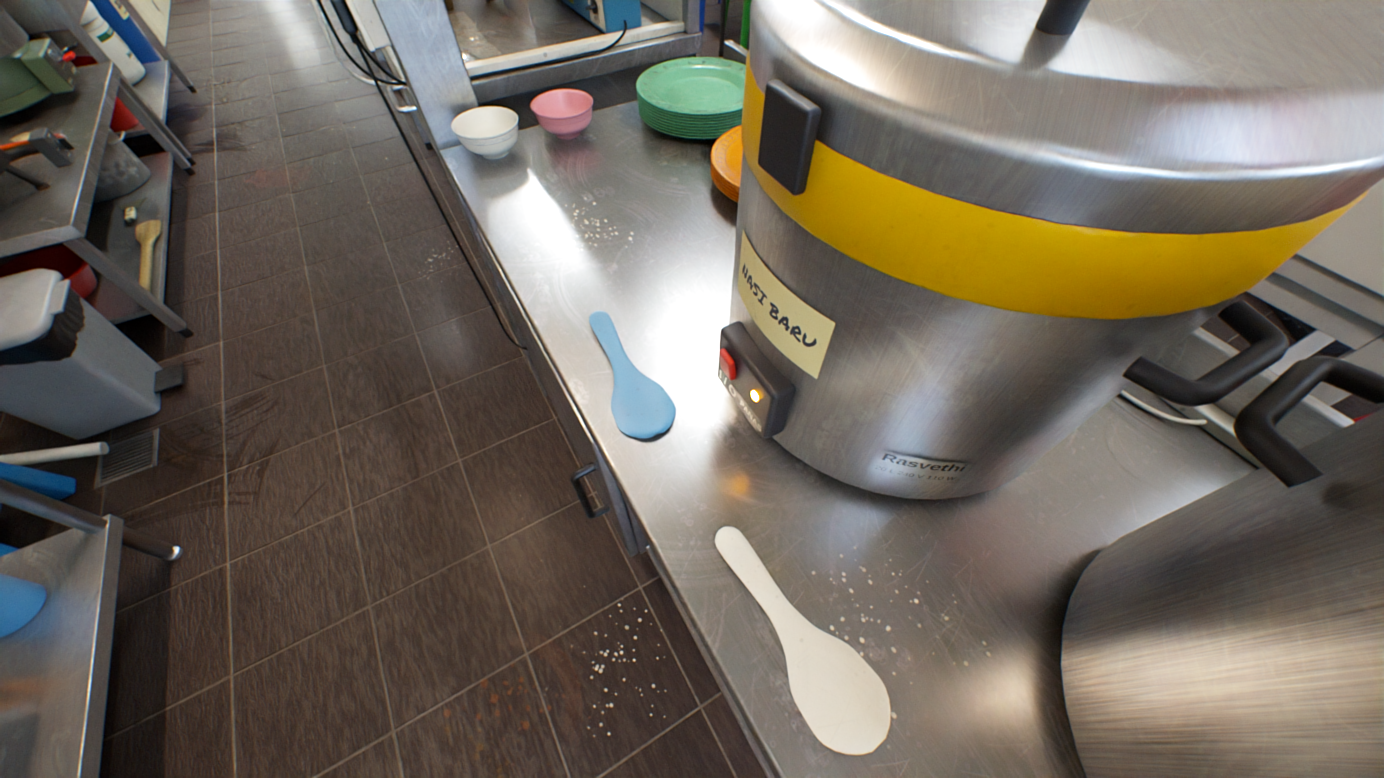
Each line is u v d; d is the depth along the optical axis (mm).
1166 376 293
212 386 1589
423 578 1238
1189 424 548
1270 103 203
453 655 1135
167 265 1939
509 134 848
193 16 3551
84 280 1628
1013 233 243
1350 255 579
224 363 1646
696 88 957
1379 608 210
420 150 2462
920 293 294
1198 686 279
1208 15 244
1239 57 220
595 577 1239
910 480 448
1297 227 236
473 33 1107
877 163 257
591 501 1359
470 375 1618
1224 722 263
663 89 950
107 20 2605
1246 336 326
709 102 922
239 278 1895
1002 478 462
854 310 332
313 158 2412
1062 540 477
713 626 431
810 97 268
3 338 1187
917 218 260
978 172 231
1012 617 436
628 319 651
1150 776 303
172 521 1322
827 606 441
